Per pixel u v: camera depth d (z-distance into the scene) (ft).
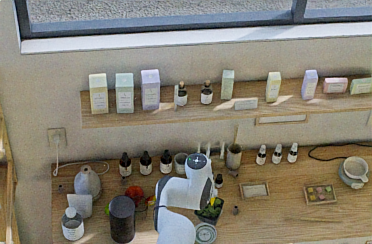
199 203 8.626
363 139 11.470
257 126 10.937
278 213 10.693
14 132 10.441
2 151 9.802
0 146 9.797
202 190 8.631
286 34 9.657
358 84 9.939
